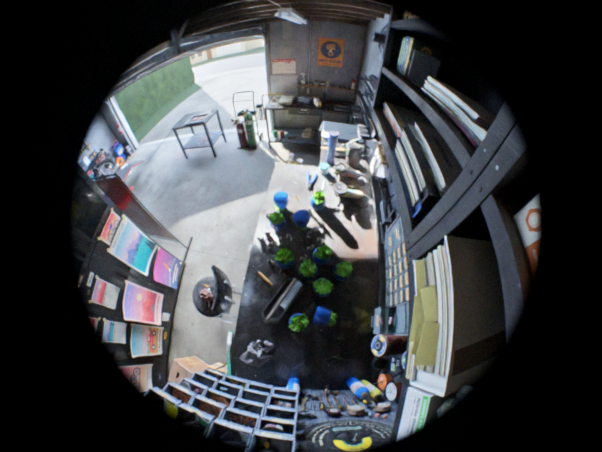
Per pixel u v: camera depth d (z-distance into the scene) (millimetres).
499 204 135
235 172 3015
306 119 3265
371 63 1574
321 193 1424
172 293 1769
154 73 4267
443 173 298
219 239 2363
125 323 911
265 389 538
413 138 410
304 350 955
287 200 1374
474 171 173
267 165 3098
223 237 2381
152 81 4448
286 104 2611
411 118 572
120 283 957
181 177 2997
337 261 1267
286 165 1741
